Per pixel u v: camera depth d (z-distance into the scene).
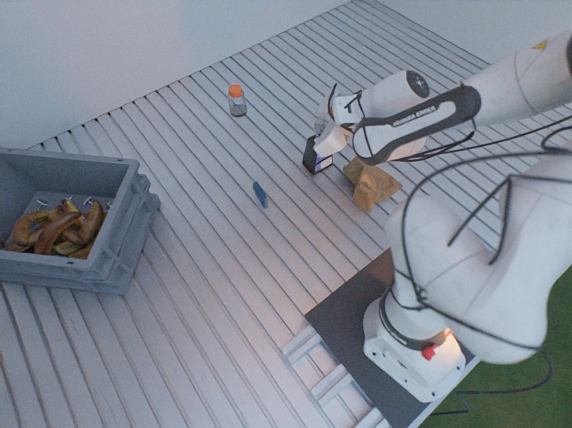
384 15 1.549
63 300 0.886
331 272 0.911
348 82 1.314
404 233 0.493
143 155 1.140
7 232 0.967
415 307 0.576
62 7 0.962
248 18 1.347
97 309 0.872
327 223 0.990
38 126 1.137
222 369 0.792
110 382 0.783
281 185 1.064
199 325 0.846
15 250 0.858
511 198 0.435
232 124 1.208
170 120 1.224
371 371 0.742
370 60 1.382
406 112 0.647
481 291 0.437
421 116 0.627
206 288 0.895
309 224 0.989
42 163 0.927
